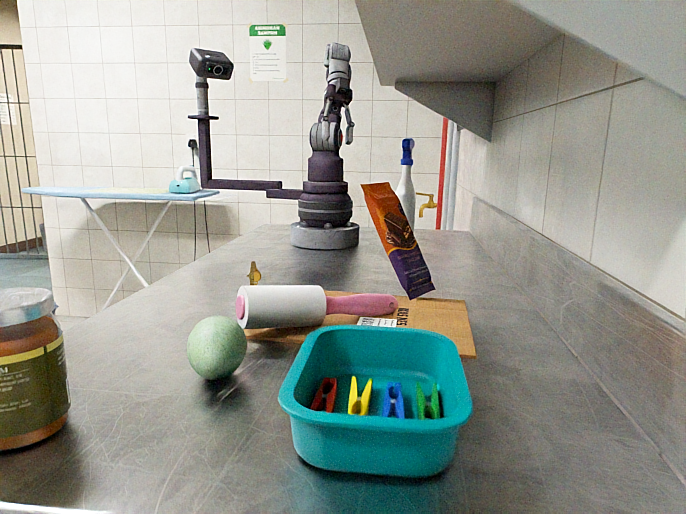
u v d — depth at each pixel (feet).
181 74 9.184
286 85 9.004
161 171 9.654
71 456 1.182
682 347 1.160
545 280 2.239
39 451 1.199
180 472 1.131
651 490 1.098
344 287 2.668
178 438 1.263
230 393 1.498
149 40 9.113
